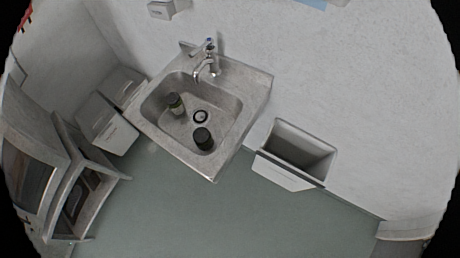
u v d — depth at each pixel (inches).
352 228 39.21
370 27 9.08
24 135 14.59
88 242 38.82
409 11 5.60
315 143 25.99
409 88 9.90
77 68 38.38
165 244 40.89
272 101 24.71
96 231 41.23
